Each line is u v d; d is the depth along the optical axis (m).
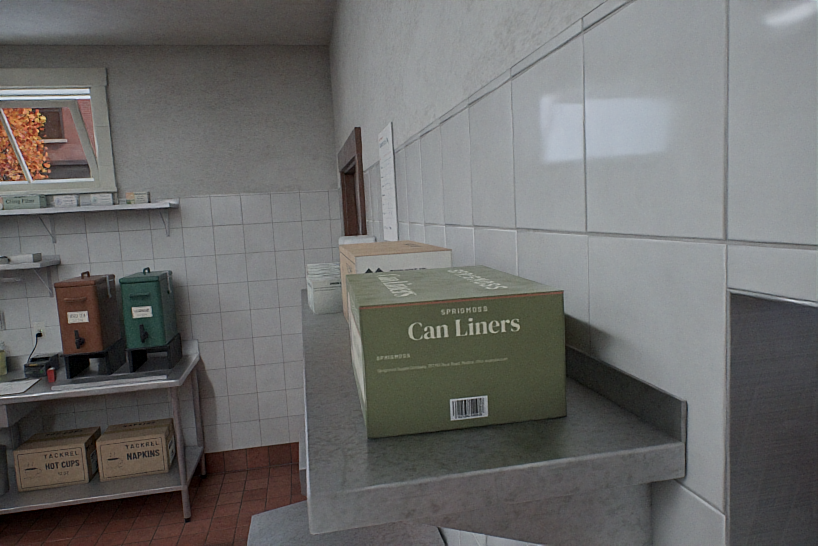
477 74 0.920
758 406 0.424
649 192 0.494
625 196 0.531
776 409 0.428
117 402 4.044
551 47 0.657
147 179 3.944
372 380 0.503
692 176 0.439
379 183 2.095
